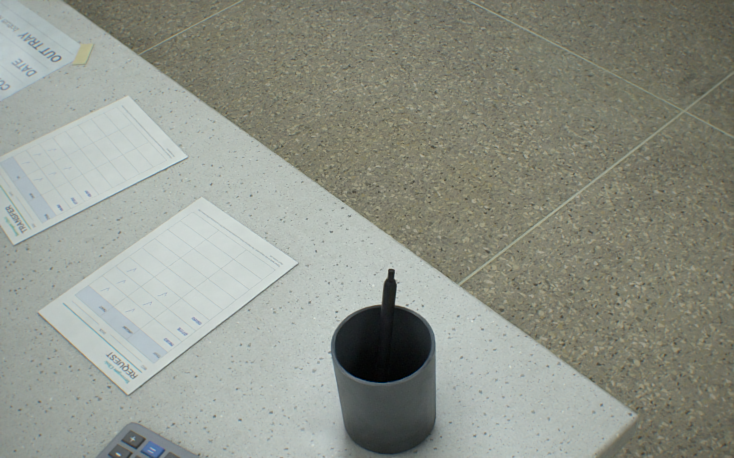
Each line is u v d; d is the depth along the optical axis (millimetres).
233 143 1154
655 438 1704
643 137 2245
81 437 886
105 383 926
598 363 1823
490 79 2426
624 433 858
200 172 1123
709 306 1896
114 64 1281
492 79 2426
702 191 2114
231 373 926
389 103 2386
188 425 888
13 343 967
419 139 2288
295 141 2312
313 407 894
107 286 1009
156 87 1240
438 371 912
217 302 985
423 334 837
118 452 853
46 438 887
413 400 808
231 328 963
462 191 2161
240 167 1124
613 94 2358
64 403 913
